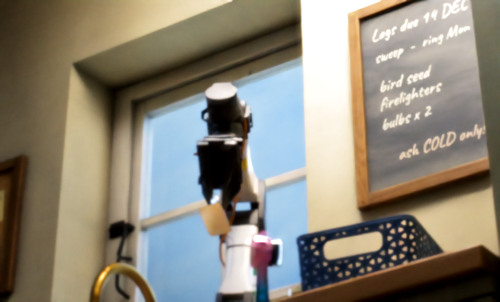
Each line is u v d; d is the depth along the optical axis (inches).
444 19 111.50
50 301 120.64
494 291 73.52
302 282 81.83
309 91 116.15
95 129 134.56
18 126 134.43
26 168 130.81
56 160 129.08
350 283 77.45
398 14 114.41
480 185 102.47
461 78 107.70
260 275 84.93
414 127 107.87
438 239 102.17
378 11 115.36
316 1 120.80
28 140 132.62
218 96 94.21
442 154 105.19
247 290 95.13
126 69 136.12
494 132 79.04
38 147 131.34
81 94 134.44
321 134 113.16
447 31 110.73
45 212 126.46
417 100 108.99
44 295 121.39
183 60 135.20
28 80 137.01
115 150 135.23
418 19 112.98
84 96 134.77
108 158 134.87
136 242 128.70
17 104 136.13
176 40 132.04
